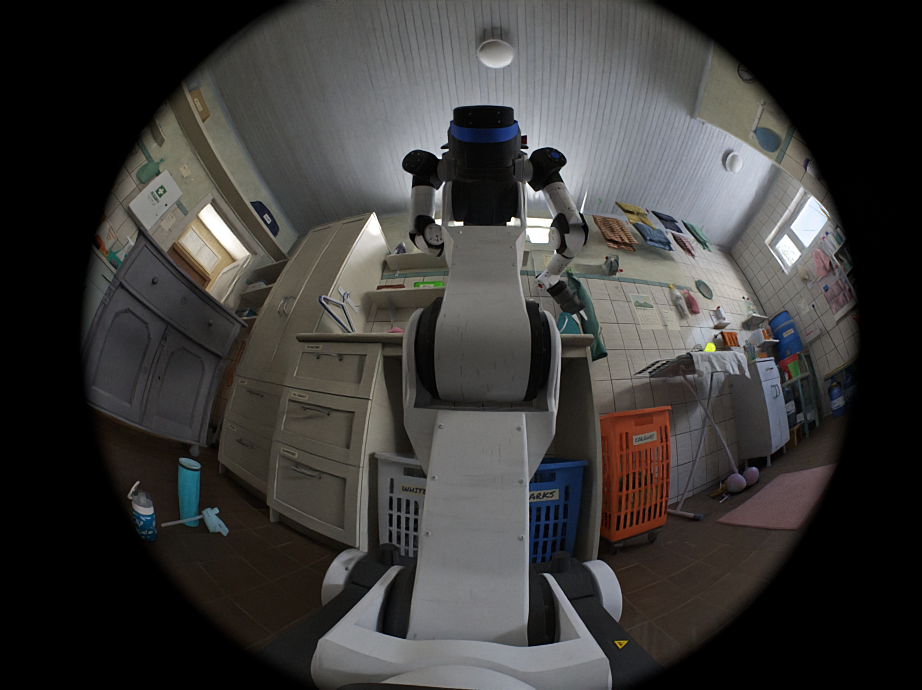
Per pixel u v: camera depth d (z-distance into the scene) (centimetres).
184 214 67.7
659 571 27.4
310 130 114.6
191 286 64.5
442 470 20.3
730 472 71.5
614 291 149.6
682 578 18.8
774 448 44.6
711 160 91.4
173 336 55.3
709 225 159.3
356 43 50.9
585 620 12.8
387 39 54.2
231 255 235.5
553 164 55.8
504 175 35.1
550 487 58.1
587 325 126.3
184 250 138.4
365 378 74.6
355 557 28.8
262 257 180.4
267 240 170.0
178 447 51.2
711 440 87.8
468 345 24.0
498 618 8.8
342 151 143.9
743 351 105.8
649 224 139.7
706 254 171.5
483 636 7.2
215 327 86.4
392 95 102.9
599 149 134.4
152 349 39.6
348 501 54.3
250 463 66.0
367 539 53.4
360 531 51.0
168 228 55.6
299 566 31.0
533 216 198.8
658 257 167.1
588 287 152.5
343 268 120.1
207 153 58.0
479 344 23.9
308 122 106.4
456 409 26.9
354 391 72.5
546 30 46.4
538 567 29.3
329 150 139.6
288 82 61.5
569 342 74.7
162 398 44.1
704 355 79.7
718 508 43.8
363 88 91.8
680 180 129.9
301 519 49.5
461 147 31.3
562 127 124.3
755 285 136.8
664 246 153.3
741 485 43.9
